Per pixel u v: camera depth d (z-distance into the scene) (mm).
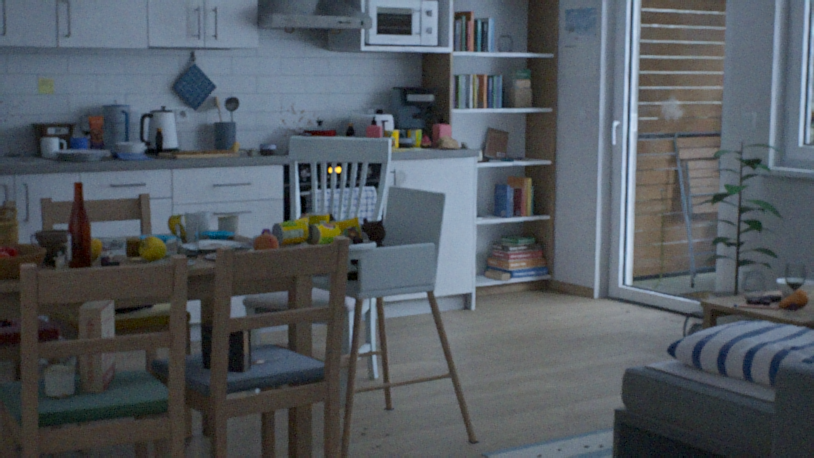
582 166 7519
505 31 7736
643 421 3749
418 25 6977
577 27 7478
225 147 6656
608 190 7466
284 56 6933
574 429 4738
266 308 5073
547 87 7701
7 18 5769
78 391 3403
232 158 6153
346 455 4237
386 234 4750
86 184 5782
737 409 3447
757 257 6438
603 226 7474
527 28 7827
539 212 7840
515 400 5150
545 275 7754
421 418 4871
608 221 7492
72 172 5740
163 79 6558
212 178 6128
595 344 6225
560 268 7747
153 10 6152
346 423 4253
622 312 7064
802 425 3113
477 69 7649
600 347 6158
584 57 7442
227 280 3400
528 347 6145
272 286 3937
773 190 6325
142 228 4837
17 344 4174
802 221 6187
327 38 7070
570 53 7545
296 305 3971
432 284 4494
